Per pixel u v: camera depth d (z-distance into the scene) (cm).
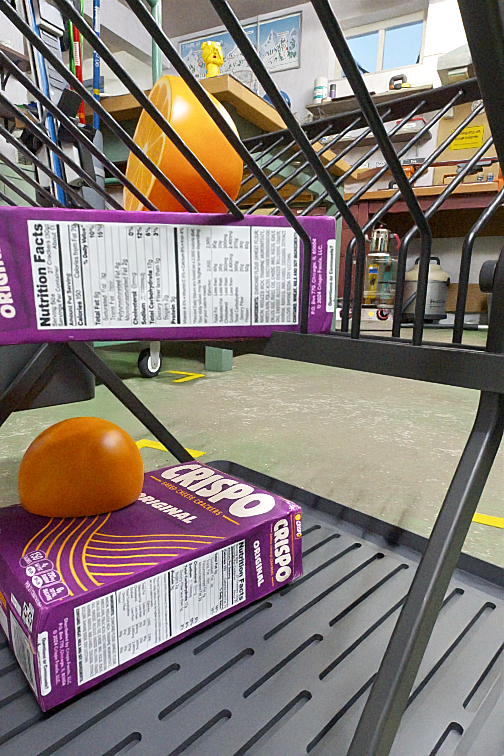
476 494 18.5
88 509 37.0
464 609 38.8
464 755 26.8
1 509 39.3
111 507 38.1
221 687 30.7
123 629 30.5
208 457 72.2
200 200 30.9
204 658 32.9
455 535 17.5
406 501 59.2
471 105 332.7
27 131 104.4
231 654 33.3
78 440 37.8
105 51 17.8
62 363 47.5
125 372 137.7
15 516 37.2
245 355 177.1
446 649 34.4
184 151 20.9
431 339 250.8
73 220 22.2
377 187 371.0
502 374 17.7
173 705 29.5
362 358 21.6
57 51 103.1
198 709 29.1
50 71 101.3
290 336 24.3
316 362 23.4
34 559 31.1
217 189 22.5
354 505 57.7
